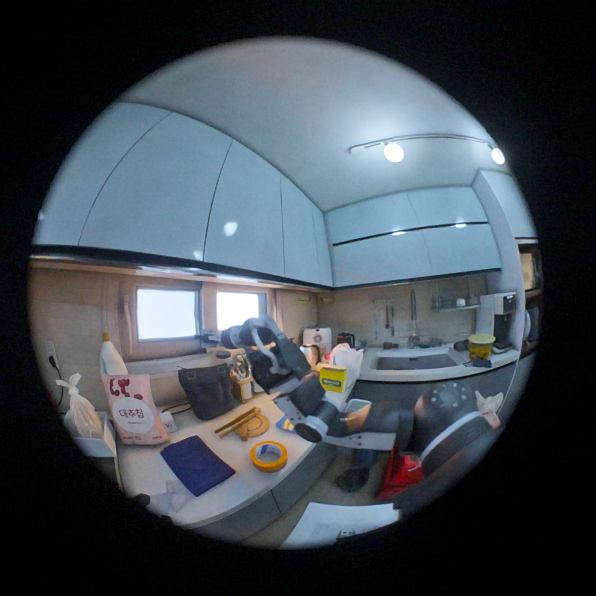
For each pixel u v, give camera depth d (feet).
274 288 3.886
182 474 0.337
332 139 1.675
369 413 0.489
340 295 5.058
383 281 3.274
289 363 0.697
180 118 0.691
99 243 0.473
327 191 3.338
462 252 1.725
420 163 1.489
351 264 3.811
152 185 0.798
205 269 1.476
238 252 1.696
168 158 0.843
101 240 0.486
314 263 3.312
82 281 0.624
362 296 4.551
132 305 1.442
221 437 1.032
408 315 3.515
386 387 2.242
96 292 0.841
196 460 0.579
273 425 1.394
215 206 1.439
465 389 0.186
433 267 2.354
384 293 4.075
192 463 0.521
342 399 1.847
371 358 3.312
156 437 0.592
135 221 0.741
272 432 1.256
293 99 0.858
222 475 0.482
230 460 0.731
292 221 2.758
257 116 1.180
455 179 1.216
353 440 0.421
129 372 1.082
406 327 3.522
